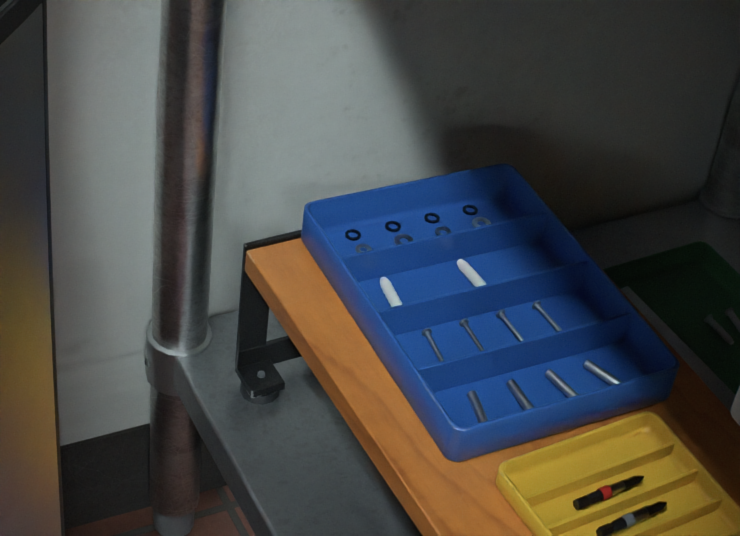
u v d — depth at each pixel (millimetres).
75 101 974
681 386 942
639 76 1206
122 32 957
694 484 872
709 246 1227
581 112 1202
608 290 969
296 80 1048
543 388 923
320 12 1020
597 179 1264
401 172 1153
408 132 1129
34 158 335
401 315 936
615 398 899
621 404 906
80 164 1009
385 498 1011
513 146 1191
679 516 839
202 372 1084
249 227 1117
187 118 962
